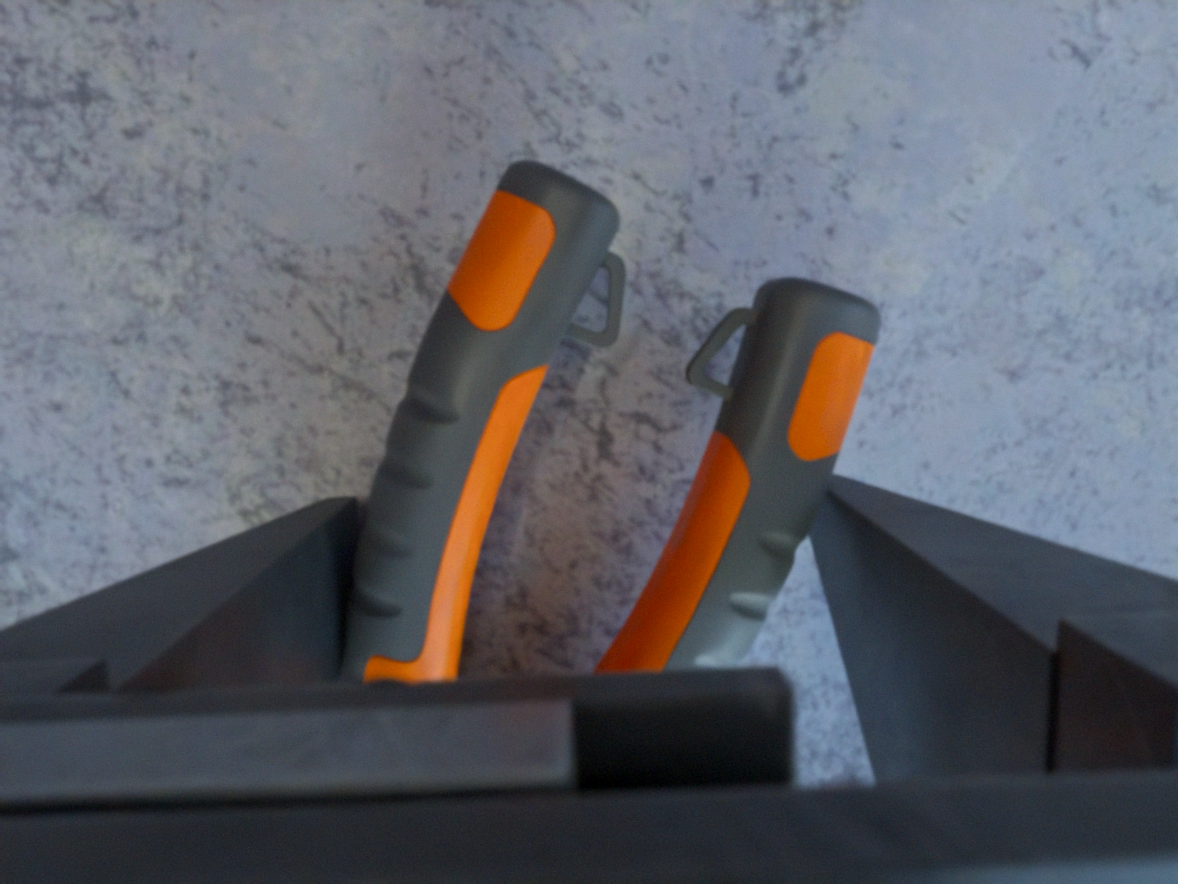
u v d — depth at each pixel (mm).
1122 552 151
